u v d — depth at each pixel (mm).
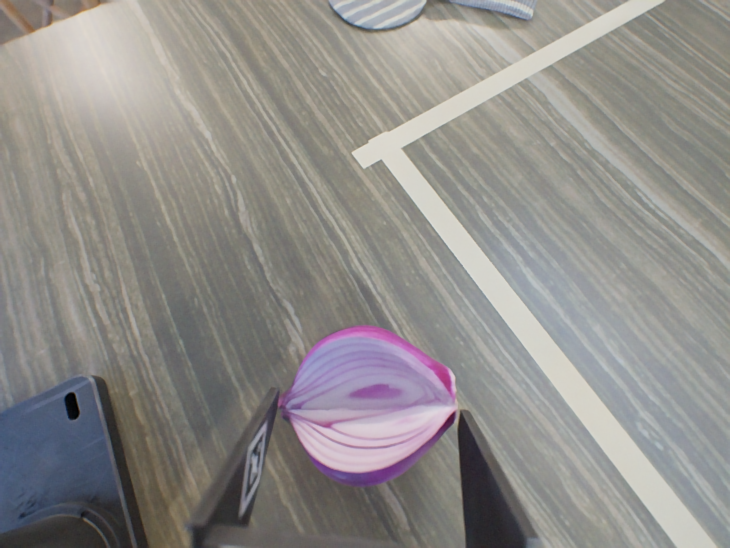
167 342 225
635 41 303
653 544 185
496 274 236
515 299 230
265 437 153
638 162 262
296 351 222
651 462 197
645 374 213
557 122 276
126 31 320
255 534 98
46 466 194
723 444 200
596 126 274
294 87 294
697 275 233
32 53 313
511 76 292
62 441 198
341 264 241
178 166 270
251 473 135
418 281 235
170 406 213
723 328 221
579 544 186
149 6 330
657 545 185
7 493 190
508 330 223
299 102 288
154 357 222
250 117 284
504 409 208
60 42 317
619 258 238
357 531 190
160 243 249
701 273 233
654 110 278
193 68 303
